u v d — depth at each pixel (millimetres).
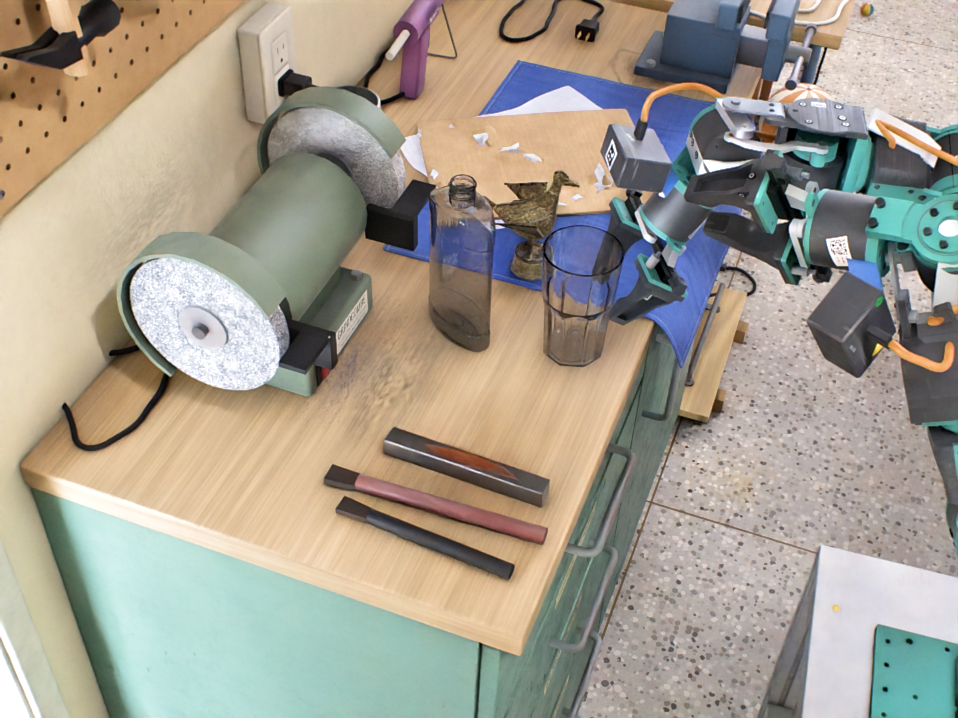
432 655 1084
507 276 1341
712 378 2426
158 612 1222
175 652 1267
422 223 1405
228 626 1187
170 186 1248
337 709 1218
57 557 1224
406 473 1130
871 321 829
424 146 1514
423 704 1148
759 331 2613
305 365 1052
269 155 1270
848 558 1585
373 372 1226
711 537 2201
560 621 1401
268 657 1199
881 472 2330
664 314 1308
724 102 1101
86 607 1274
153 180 1213
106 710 1435
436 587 1038
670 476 2304
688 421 2411
